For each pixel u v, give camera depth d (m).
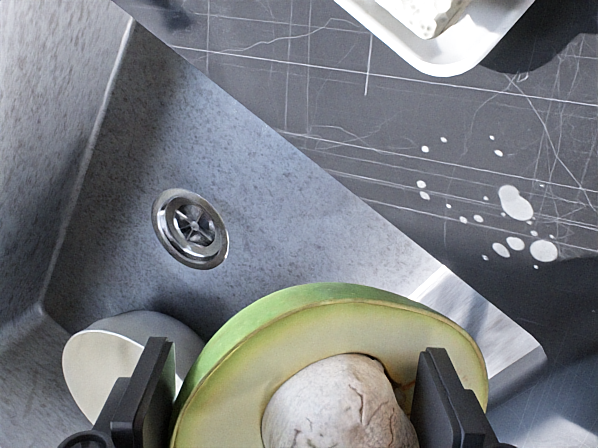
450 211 0.214
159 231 0.676
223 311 0.691
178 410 0.149
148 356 0.152
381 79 0.201
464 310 0.398
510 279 0.217
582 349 0.217
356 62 0.202
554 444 0.245
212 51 0.225
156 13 0.228
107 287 0.768
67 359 0.706
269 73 0.219
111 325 0.644
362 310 0.159
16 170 0.556
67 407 0.795
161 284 0.718
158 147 0.610
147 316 0.672
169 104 0.574
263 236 0.605
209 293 0.689
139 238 0.697
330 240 0.567
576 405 0.231
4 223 0.609
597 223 0.192
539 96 0.181
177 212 0.665
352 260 0.565
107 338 0.749
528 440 0.250
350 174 0.225
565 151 0.186
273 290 0.635
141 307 0.757
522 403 0.242
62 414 0.786
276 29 0.209
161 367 0.150
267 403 0.156
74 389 0.731
